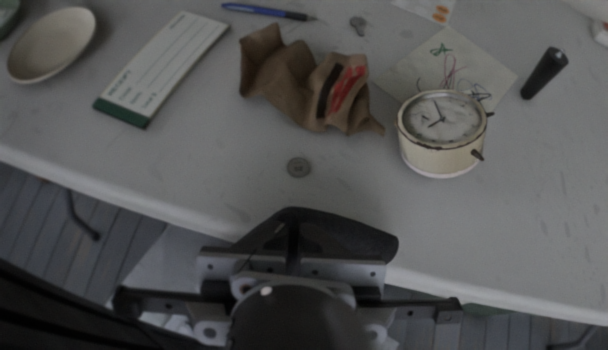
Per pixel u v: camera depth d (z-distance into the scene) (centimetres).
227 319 13.6
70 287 74.3
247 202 33.9
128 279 47.0
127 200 29.8
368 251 31.8
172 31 37.6
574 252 45.9
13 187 74.0
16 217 71.9
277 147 37.5
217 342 13.7
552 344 118.9
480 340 114.2
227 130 36.1
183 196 31.6
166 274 49.9
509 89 54.9
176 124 34.1
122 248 85.4
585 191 51.5
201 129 35.0
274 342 10.7
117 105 31.4
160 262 50.2
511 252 42.4
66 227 79.5
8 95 26.0
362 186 39.2
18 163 25.8
